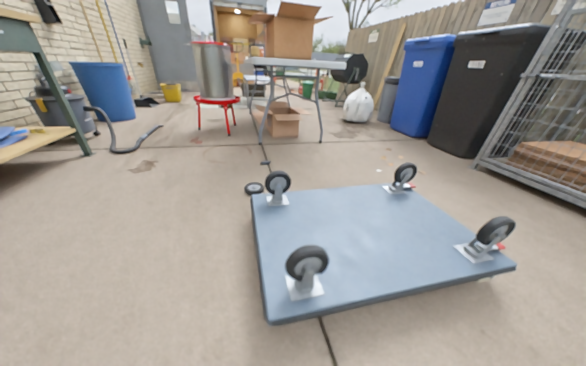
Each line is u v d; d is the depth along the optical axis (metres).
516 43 1.426
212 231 0.945
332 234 0.788
